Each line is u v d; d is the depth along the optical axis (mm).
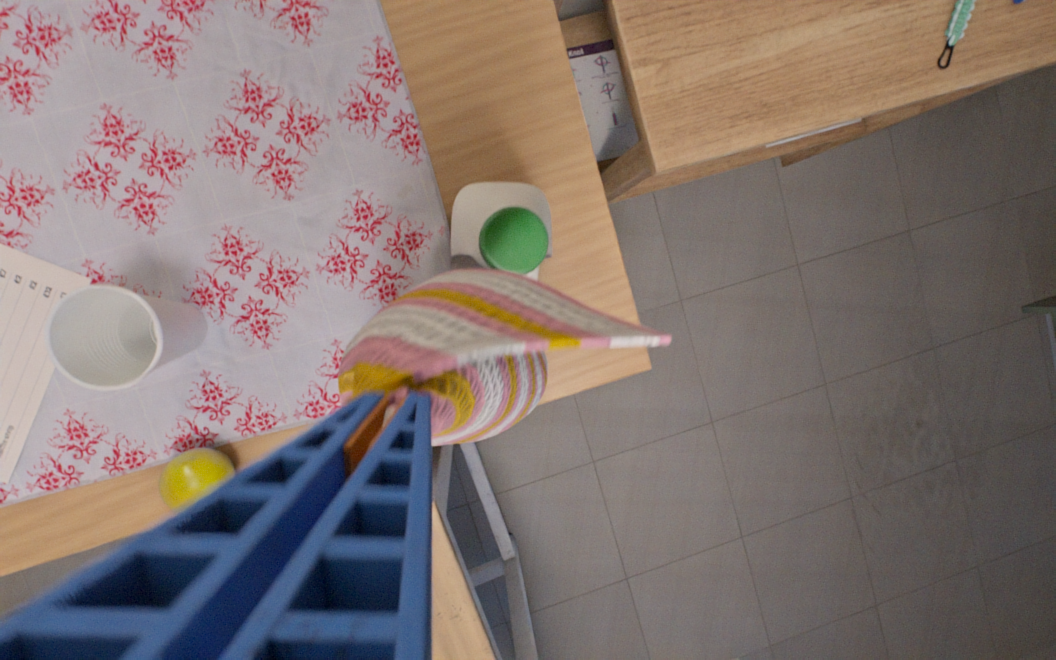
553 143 555
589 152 561
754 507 1455
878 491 1501
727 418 1423
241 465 540
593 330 165
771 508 1462
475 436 368
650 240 1356
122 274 511
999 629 1592
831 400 1459
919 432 1503
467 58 537
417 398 103
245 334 530
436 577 542
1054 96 1473
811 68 585
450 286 237
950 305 1484
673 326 1383
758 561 1470
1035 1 614
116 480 526
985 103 1448
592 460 1384
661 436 1403
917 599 1547
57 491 519
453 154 543
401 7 525
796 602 1495
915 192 1442
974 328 1500
